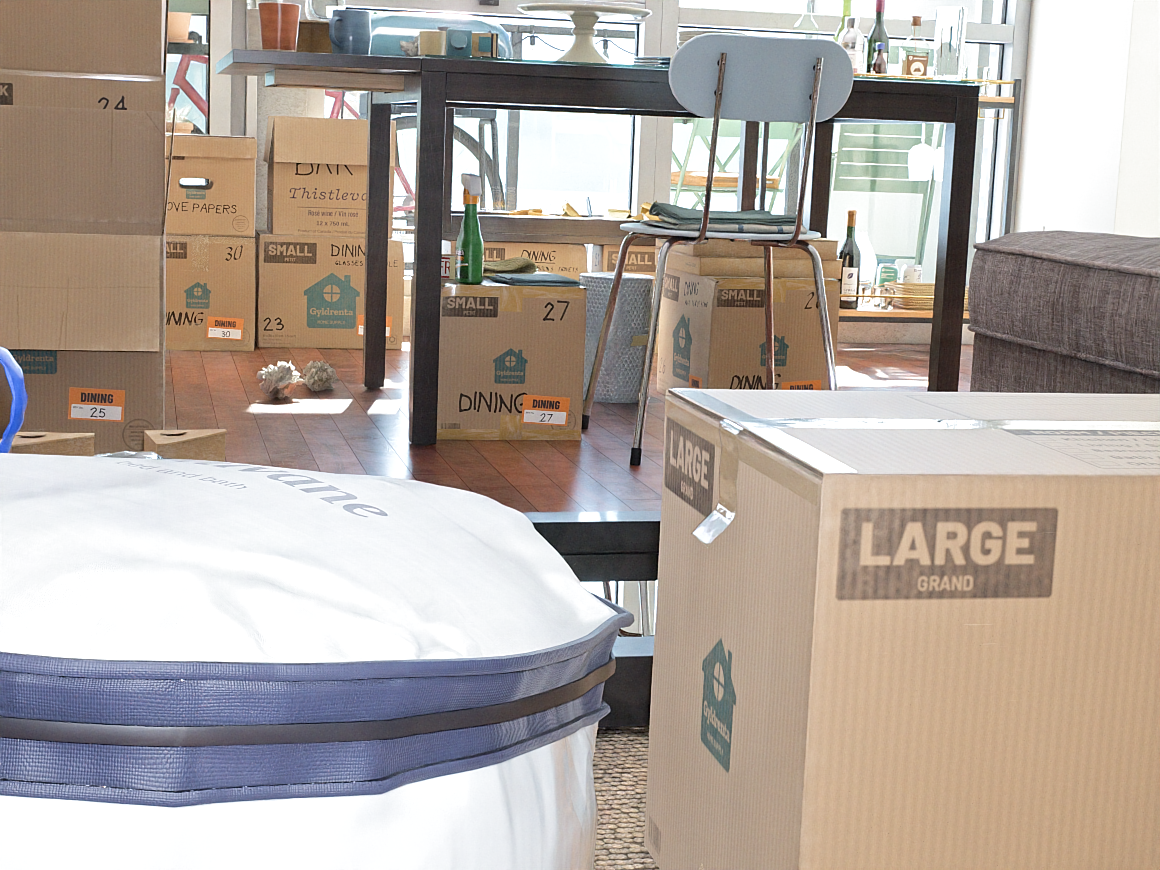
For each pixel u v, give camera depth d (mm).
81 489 805
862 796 1227
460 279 3847
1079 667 1245
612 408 4400
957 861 1250
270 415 4083
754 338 4335
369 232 4515
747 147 5541
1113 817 1269
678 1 5855
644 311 4500
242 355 5133
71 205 3862
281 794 685
